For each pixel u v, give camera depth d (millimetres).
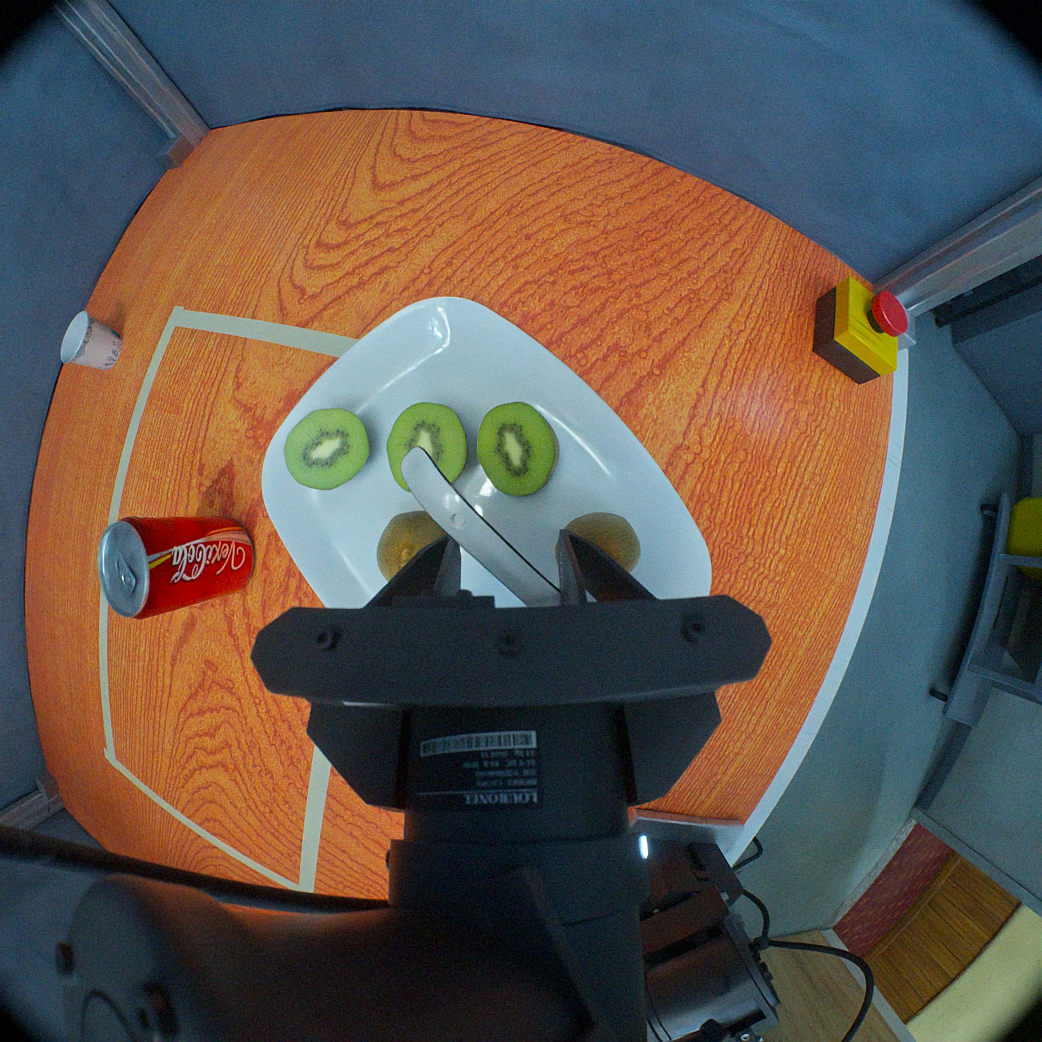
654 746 87
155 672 287
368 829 291
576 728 79
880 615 1035
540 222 275
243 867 294
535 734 76
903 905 1104
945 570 1031
